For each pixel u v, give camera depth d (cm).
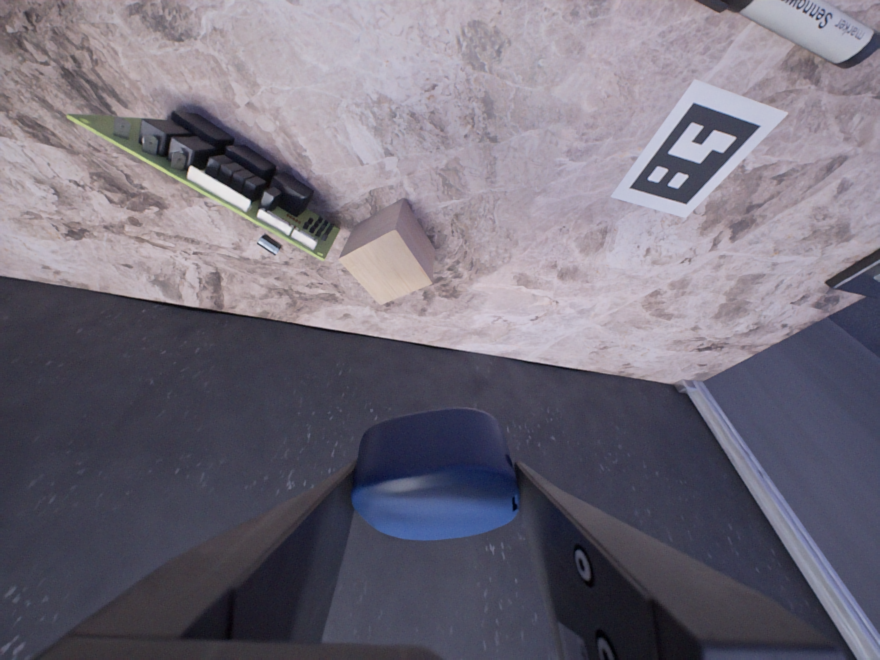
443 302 35.1
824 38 15.7
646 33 16.9
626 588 5.2
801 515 47.2
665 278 30.6
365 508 9.4
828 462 57.0
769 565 31.1
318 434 31.2
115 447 26.8
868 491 54.4
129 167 24.5
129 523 23.4
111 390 30.1
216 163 18.6
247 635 5.2
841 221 24.9
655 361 42.4
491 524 10.7
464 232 27.6
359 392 35.2
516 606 24.5
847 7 15.8
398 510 9.5
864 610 39.4
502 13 16.6
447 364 41.0
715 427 41.5
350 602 22.9
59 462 25.4
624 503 33.0
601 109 19.8
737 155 21.5
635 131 20.7
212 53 18.6
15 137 23.1
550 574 8.1
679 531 31.7
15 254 32.7
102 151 23.6
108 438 27.2
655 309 34.2
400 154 22.6
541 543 8.8
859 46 15.8
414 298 34.9
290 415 32.1
